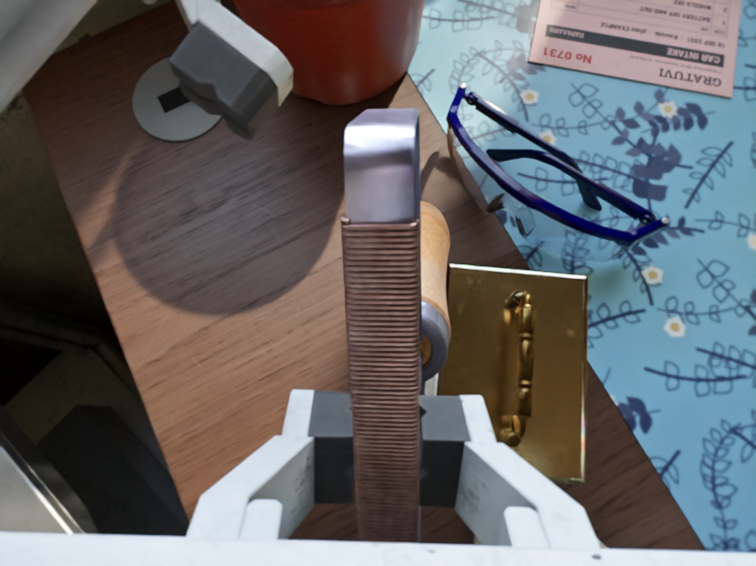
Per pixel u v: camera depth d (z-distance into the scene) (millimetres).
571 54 419
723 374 355
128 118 426
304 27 323
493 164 338
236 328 378
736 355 357
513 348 246
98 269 394
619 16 426
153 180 411
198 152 415
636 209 339
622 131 403
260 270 388
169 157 415
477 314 251
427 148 407
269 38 351
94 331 1008
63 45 514
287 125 418
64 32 119
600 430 350
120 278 391
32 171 638
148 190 409
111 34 447
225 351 374
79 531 484
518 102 413
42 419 954
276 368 370
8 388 1123
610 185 392
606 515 337
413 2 344
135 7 514
